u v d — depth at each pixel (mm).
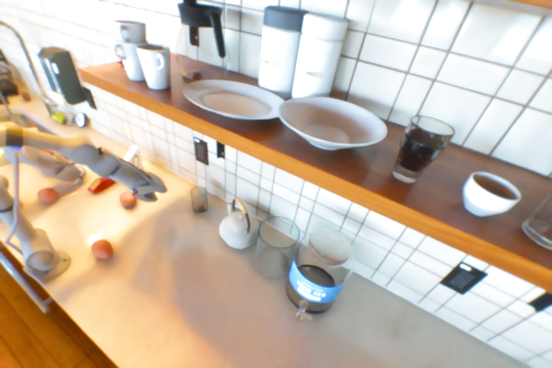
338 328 769
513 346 736
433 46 487
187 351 680
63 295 751
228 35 712
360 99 614
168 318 738
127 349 666
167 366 648
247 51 707
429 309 839
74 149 649
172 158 1199
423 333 782
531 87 440
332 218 861
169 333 708
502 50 437
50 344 1362
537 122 460
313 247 669
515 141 493
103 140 1397
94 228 948
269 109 558
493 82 466
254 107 566
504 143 505
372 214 767
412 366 708
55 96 1281
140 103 594
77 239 903
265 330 743
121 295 772
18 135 561
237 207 1115
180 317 744
